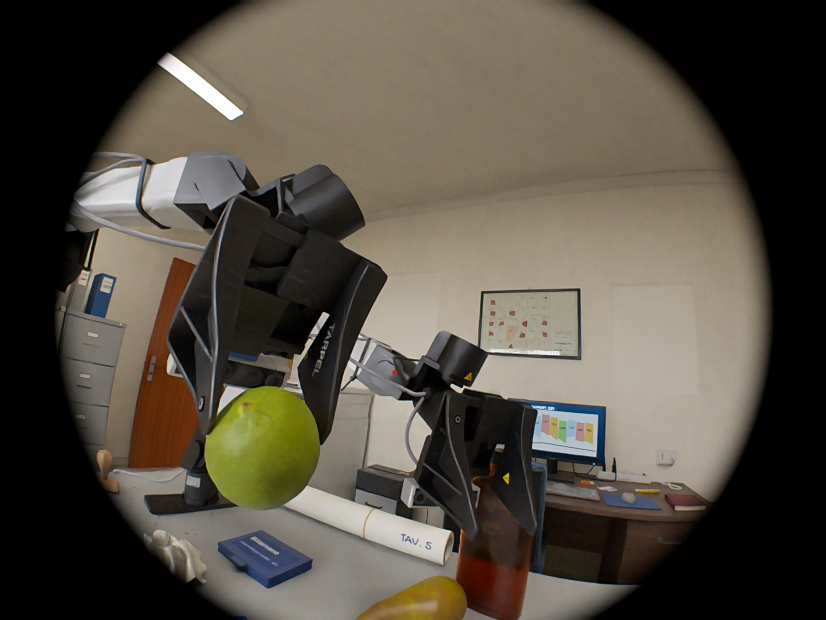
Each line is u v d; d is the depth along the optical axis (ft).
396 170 7.926
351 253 0.709
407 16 4.166
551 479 5.133
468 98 5.574
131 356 8.650
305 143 7.215
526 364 7.021
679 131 5.295
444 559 1.481
